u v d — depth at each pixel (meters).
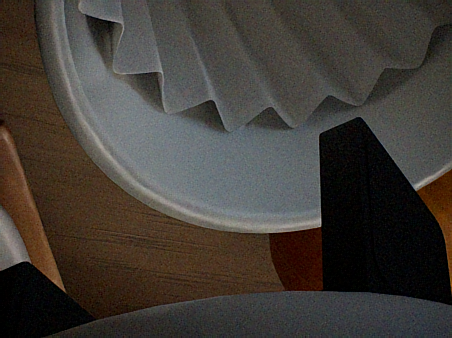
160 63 0.167
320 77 0.188
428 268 0.099
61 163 0.246
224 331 0.072
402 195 0.100
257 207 0.172
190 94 0.174
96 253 0.268
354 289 0.084
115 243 0.269
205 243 0.285
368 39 0.192
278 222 0.174
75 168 0.248
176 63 0.178
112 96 0.158
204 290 0.296
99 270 0.272
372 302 0.074
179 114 0.175
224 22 0.191
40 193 0.248
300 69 0.189
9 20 0.216
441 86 0.191
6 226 0.184
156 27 0.183
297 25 0.198
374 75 0.189
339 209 0.091
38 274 0.117
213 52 0.189
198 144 0.174
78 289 0.273
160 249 0.278
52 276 0.214
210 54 0.188
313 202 0.179
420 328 0.071
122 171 0.151
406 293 0.091
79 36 0.151
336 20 0.195
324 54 0.196
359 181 0.091
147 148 0.161
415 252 0.097
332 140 0.097
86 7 0.154
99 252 0.268
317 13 0.198
